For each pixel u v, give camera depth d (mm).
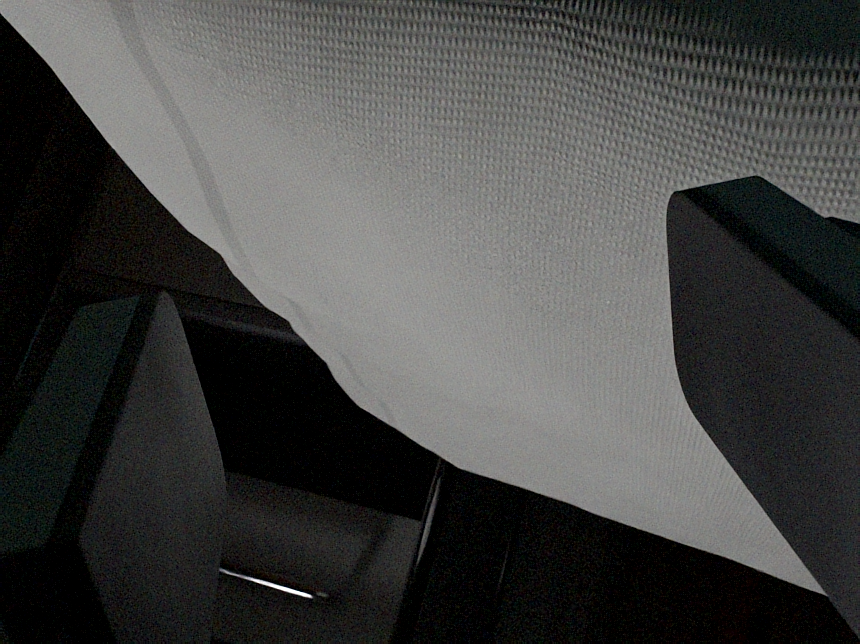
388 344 284
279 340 936
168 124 245
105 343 74
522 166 197
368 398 452
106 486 58
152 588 64
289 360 1019
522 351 237
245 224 265
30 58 2021
